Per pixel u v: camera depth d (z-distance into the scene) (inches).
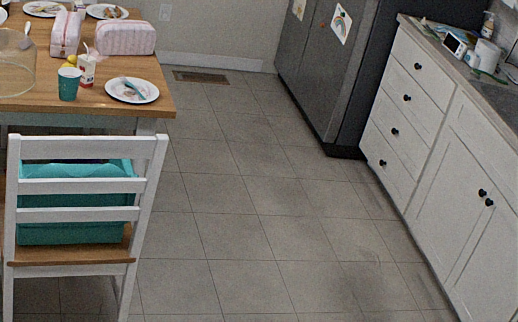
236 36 159.10
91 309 99.46
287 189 128.31
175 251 111.09
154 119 88.75
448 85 101.88
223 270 108.97
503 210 88.51
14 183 70.03
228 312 102.06
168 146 134.38
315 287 108.38
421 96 110.79
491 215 91.83
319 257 114.22
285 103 155.16
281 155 137.30
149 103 86.98
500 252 89.65
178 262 109.18
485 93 96.62
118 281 104.43
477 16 116.44
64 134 133.39
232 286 106.41
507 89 97.42
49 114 87.70
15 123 88.08
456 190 101.71
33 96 85.12
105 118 88.96
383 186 133.34
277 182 129.66
